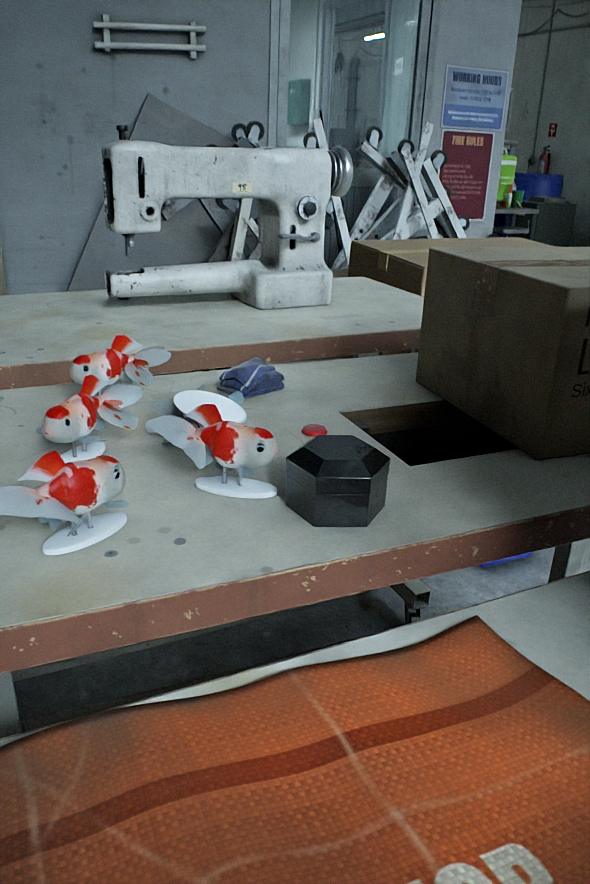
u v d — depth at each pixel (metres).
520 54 9.228
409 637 0.510
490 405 0.889
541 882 0.336
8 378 1.081
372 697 0.448
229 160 1.371
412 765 0.398
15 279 2.928
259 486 0.712
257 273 1.468
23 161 2.776
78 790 0.374
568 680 0.473
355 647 0.498
